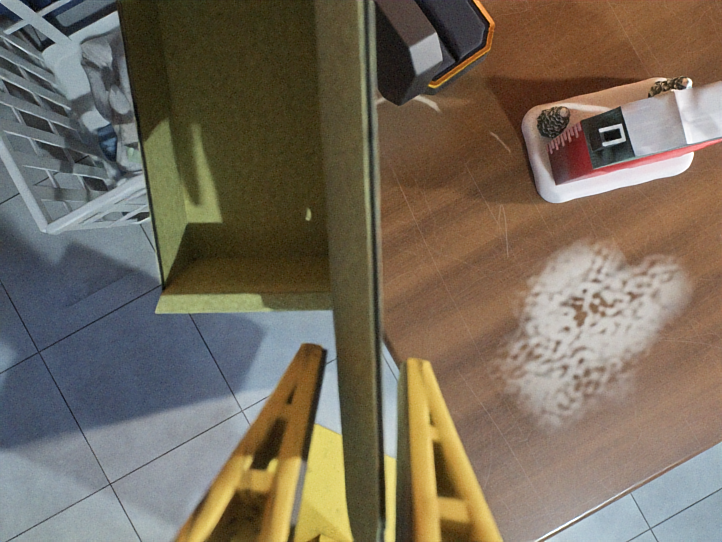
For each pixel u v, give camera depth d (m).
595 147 0.325
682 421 0.406
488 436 0.405
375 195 0.074
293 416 0.092
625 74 0.411
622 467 0.405
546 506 0.404
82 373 1.281
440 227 0.408
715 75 0.411
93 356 1.282
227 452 1.278
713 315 0.408
